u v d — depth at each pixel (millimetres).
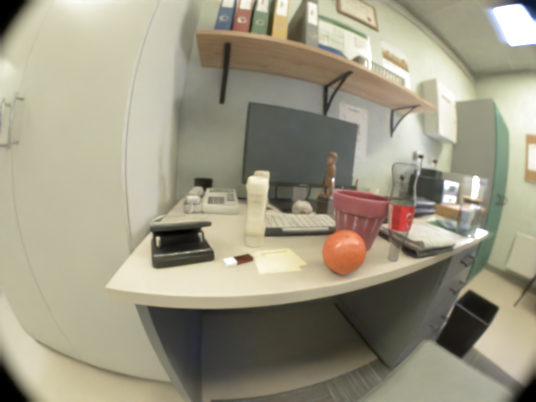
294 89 872
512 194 1052
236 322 985
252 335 898
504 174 1024
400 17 907
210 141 833
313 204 817
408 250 393
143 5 231
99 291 347
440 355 285
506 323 500
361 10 820
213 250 335
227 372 639
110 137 298
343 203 387
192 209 572
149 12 243
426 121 1111
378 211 353
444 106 995
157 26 305
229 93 804
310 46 568
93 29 205
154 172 525
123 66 268
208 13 663
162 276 254
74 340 335
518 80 634
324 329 959
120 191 327
